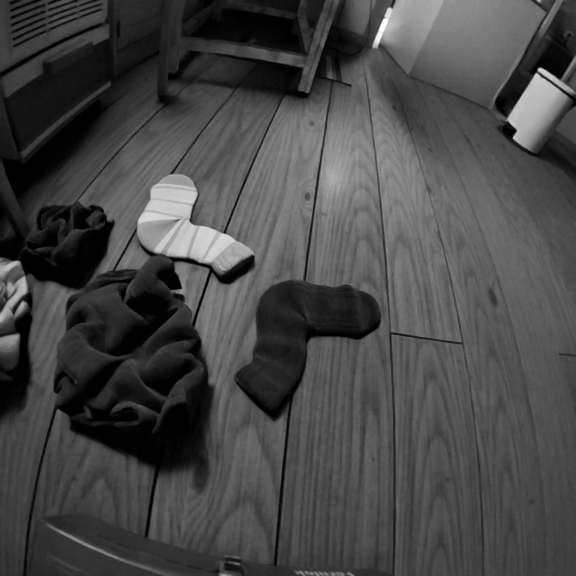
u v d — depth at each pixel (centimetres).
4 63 27.3
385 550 28.2
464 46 146.2
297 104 92.8
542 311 66.6
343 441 37.1
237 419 35.1
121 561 14.1
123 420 25.5
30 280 34.8
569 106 125.2
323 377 42.3
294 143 77.3
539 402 49.3
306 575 21.9
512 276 71.0
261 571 21.1
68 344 26.6
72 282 37.7
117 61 74.0
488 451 40.7
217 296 45.2
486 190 96.0
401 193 77.4
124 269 39.1
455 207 81.8
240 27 141.5
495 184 102.1
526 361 55.0
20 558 12.2
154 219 47.5
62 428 25.7
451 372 48.7
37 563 9.9
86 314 31.6
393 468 36.2
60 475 22.1
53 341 31.6
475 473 37.8
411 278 59.7
